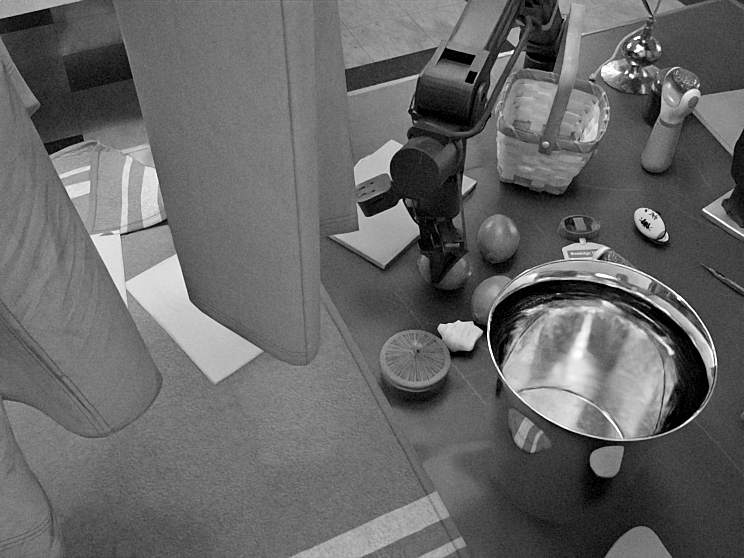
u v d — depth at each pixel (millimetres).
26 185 343
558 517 730
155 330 913
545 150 992
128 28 367
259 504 756
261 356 883
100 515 749
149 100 402
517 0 820
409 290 958
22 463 365
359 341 902
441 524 739
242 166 391
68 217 391
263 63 314
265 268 457
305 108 340
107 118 2747
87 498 761
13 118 329
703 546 724
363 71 2946
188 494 764
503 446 702
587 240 1017
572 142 975
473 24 797
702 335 639
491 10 802
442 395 847
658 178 1105
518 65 1323
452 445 803
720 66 1313
